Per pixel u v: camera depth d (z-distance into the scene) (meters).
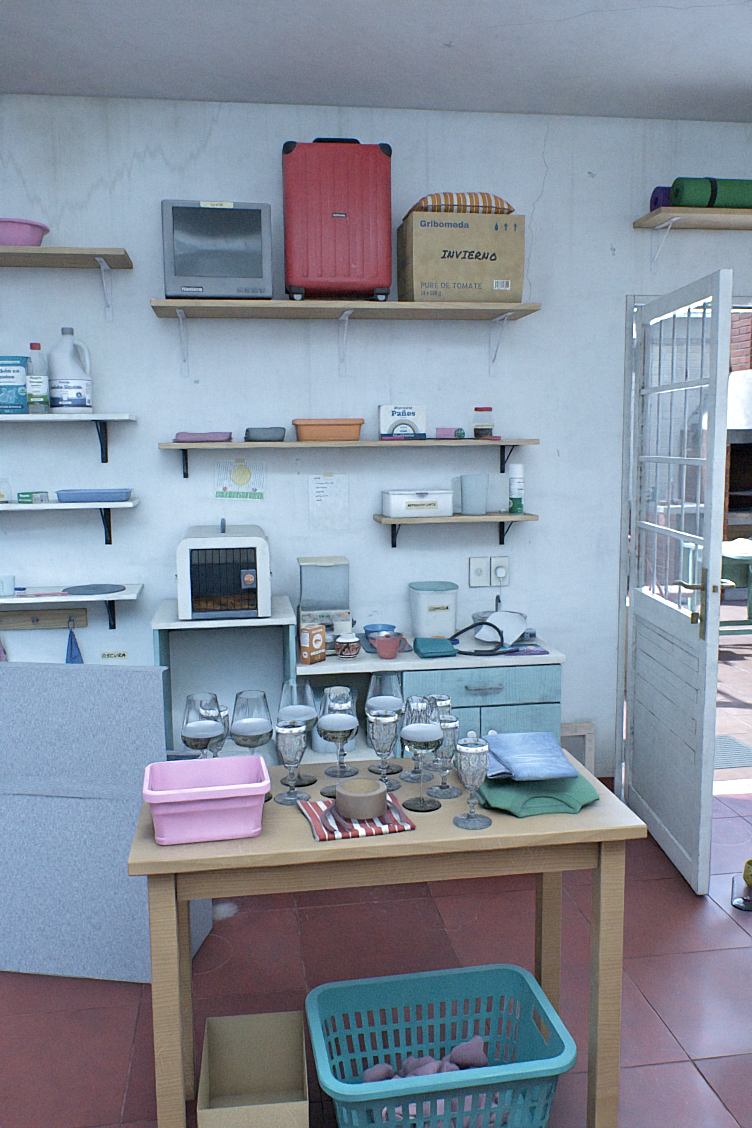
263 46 2.852
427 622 3.455
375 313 3.323
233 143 3.337
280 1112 1.851
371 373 3.510
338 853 1.716
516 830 1.779
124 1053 2.313
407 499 3.396
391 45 2.855
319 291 3.242
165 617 3.127
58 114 3.243
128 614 3.495
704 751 2.993
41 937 2.645
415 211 3.169
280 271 3.416
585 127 3.508
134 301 3.357
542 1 2.578
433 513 3.420
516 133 3.474
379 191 3.169
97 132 3.268
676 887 3.135
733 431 8.407
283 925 2.916
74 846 2.592
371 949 2.773
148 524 3.464
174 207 3.050
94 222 3.304
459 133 3.445
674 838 3.295
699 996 2.523
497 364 3.574
